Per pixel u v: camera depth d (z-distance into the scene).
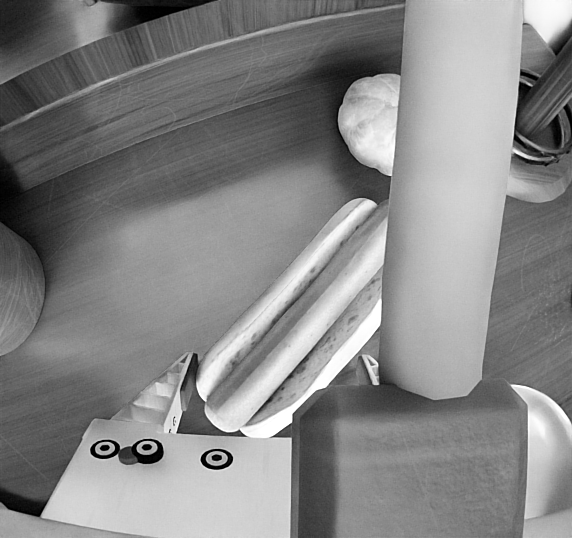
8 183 0.221
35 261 0.214
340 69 0.245
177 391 0.160
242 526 0.084
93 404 0.208
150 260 0.227
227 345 0.181
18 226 0.232
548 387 0.211
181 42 0.181
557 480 0.180
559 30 0.333
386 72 0.260
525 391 0.184
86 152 0.230
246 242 0.230
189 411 0.208
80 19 0.143
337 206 0.236
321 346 0.197
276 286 0.196
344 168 0.241
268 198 0.236
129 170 0.240
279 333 0.183
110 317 0.219
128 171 0.240
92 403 0.208
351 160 0.243
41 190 0.237
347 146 0.245
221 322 0.219
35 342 0.215
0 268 0.174
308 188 0.238
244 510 0.089
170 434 0.115
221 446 0.111
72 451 0.201
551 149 0.214
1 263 0.175
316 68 0.237
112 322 0.218
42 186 0.238
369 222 0.196
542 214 0.237
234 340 0.183
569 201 0.240
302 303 0.188
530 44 0.275
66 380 0.210
